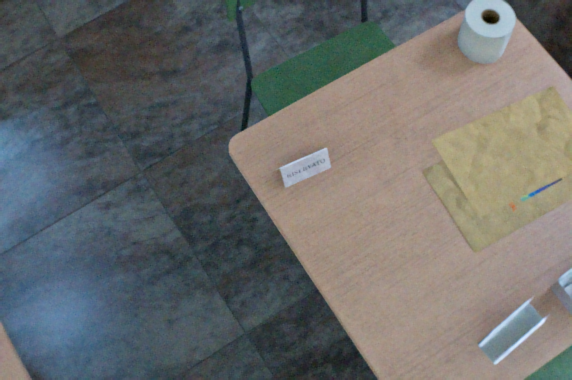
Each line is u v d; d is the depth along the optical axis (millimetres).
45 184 2356
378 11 2591
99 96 2479
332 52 1996
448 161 1529
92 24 2595
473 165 1526
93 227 2296
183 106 2457
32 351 2146
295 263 2239
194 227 2290
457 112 1577
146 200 2328
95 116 2449
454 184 1511
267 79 1967
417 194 1505
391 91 1600
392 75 1616
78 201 2331
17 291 2219
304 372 2111
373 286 1433
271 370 2115
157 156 2387
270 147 1553
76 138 2419
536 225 1474
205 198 2327
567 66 2492
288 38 2553
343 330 2156
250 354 2134
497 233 1467
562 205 1490
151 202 2325
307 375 2107
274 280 2219
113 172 2368
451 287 1428
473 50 1594
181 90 2481
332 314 2175
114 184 2351
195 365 2128
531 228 1472
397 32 2555
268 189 1516
